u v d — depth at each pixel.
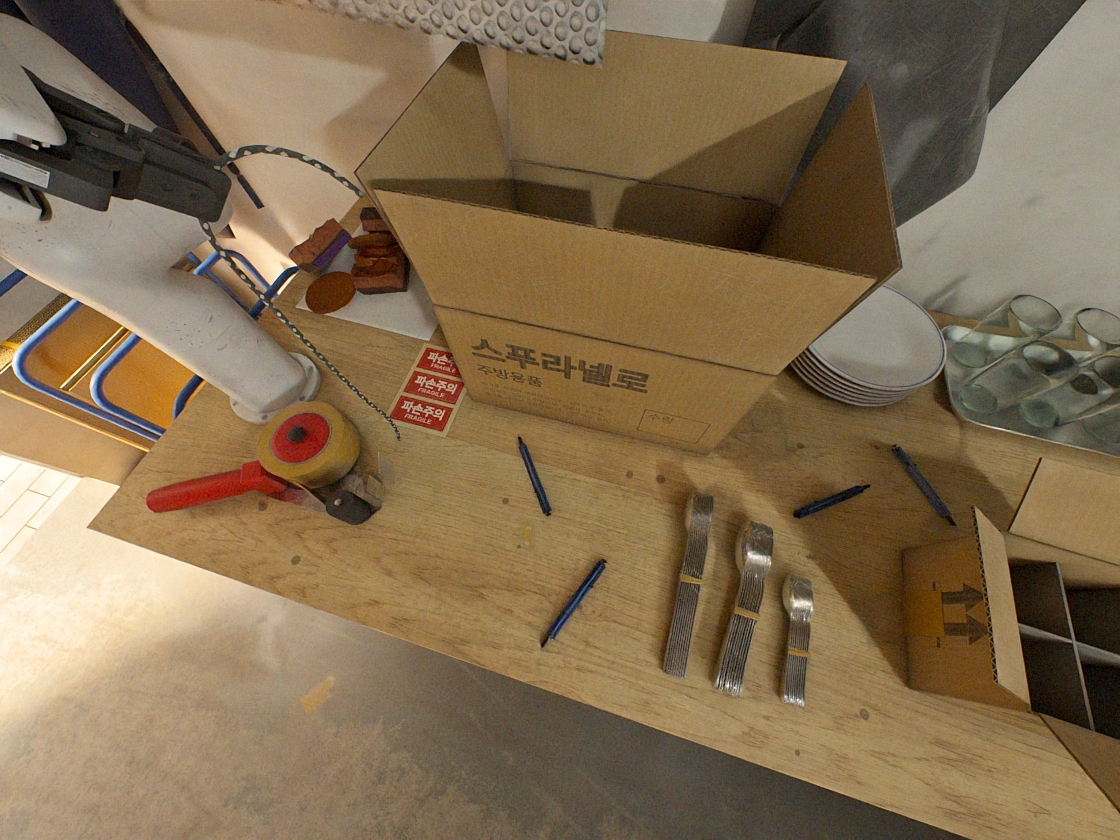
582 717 1.093
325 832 0.984
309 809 1.003
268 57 0.647
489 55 0.558
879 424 0.585
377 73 0.621
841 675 0.443
